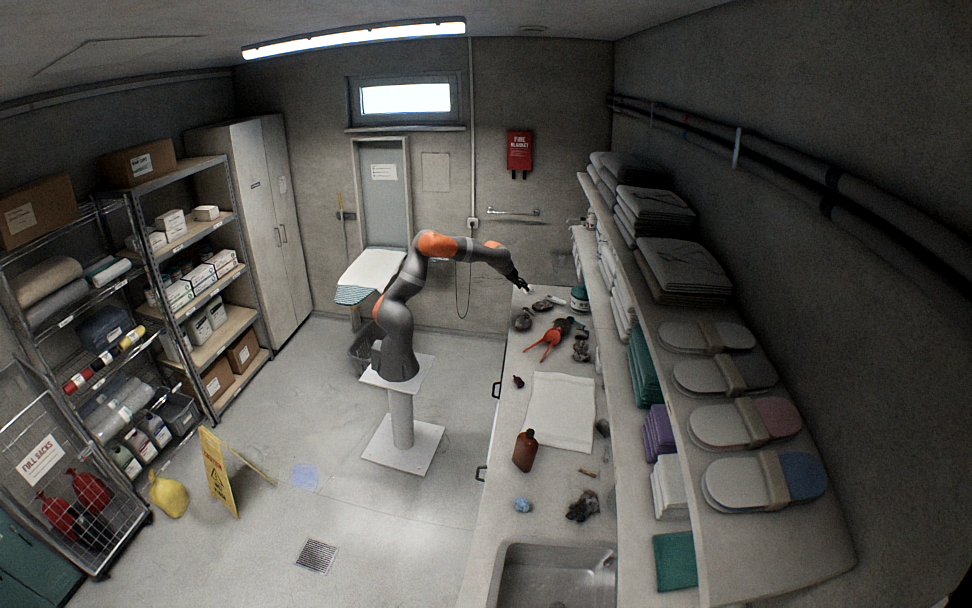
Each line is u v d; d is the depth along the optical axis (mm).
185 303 2383
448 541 1739
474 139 2768
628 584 501
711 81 930
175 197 2696
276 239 3210
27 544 953
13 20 474
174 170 2235
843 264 394
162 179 2065
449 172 2929
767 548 263
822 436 360
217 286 2621
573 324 2063
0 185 1366
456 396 2820
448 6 1360
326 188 3307
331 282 3708
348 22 1635
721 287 788
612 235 1287
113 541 1443
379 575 1565
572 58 2314
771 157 602
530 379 1712
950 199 138
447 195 3009
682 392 590
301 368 3210
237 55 2363
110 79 1973
